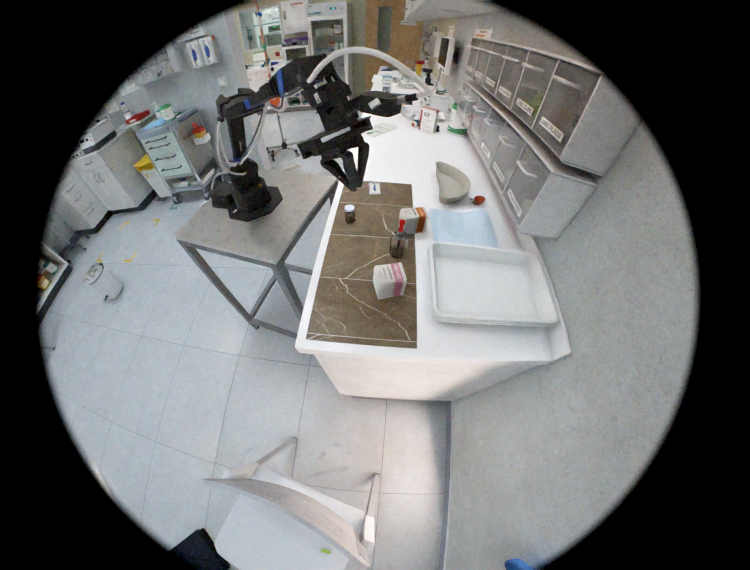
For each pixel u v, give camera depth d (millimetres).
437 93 1248
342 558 566
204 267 919
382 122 1175
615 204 331
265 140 2984
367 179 842
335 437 1173
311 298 577
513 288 574
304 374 1351
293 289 851
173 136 1526
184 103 1616
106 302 1562
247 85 1630
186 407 1199
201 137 1712
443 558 778
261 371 1349
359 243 668
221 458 1069
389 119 1206
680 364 198
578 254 446
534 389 563
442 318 494
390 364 599
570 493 335
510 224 736
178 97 1552
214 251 749
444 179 854
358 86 3648
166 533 785
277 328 1353
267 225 762
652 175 239
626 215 308
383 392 1023
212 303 1582
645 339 266
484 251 593
